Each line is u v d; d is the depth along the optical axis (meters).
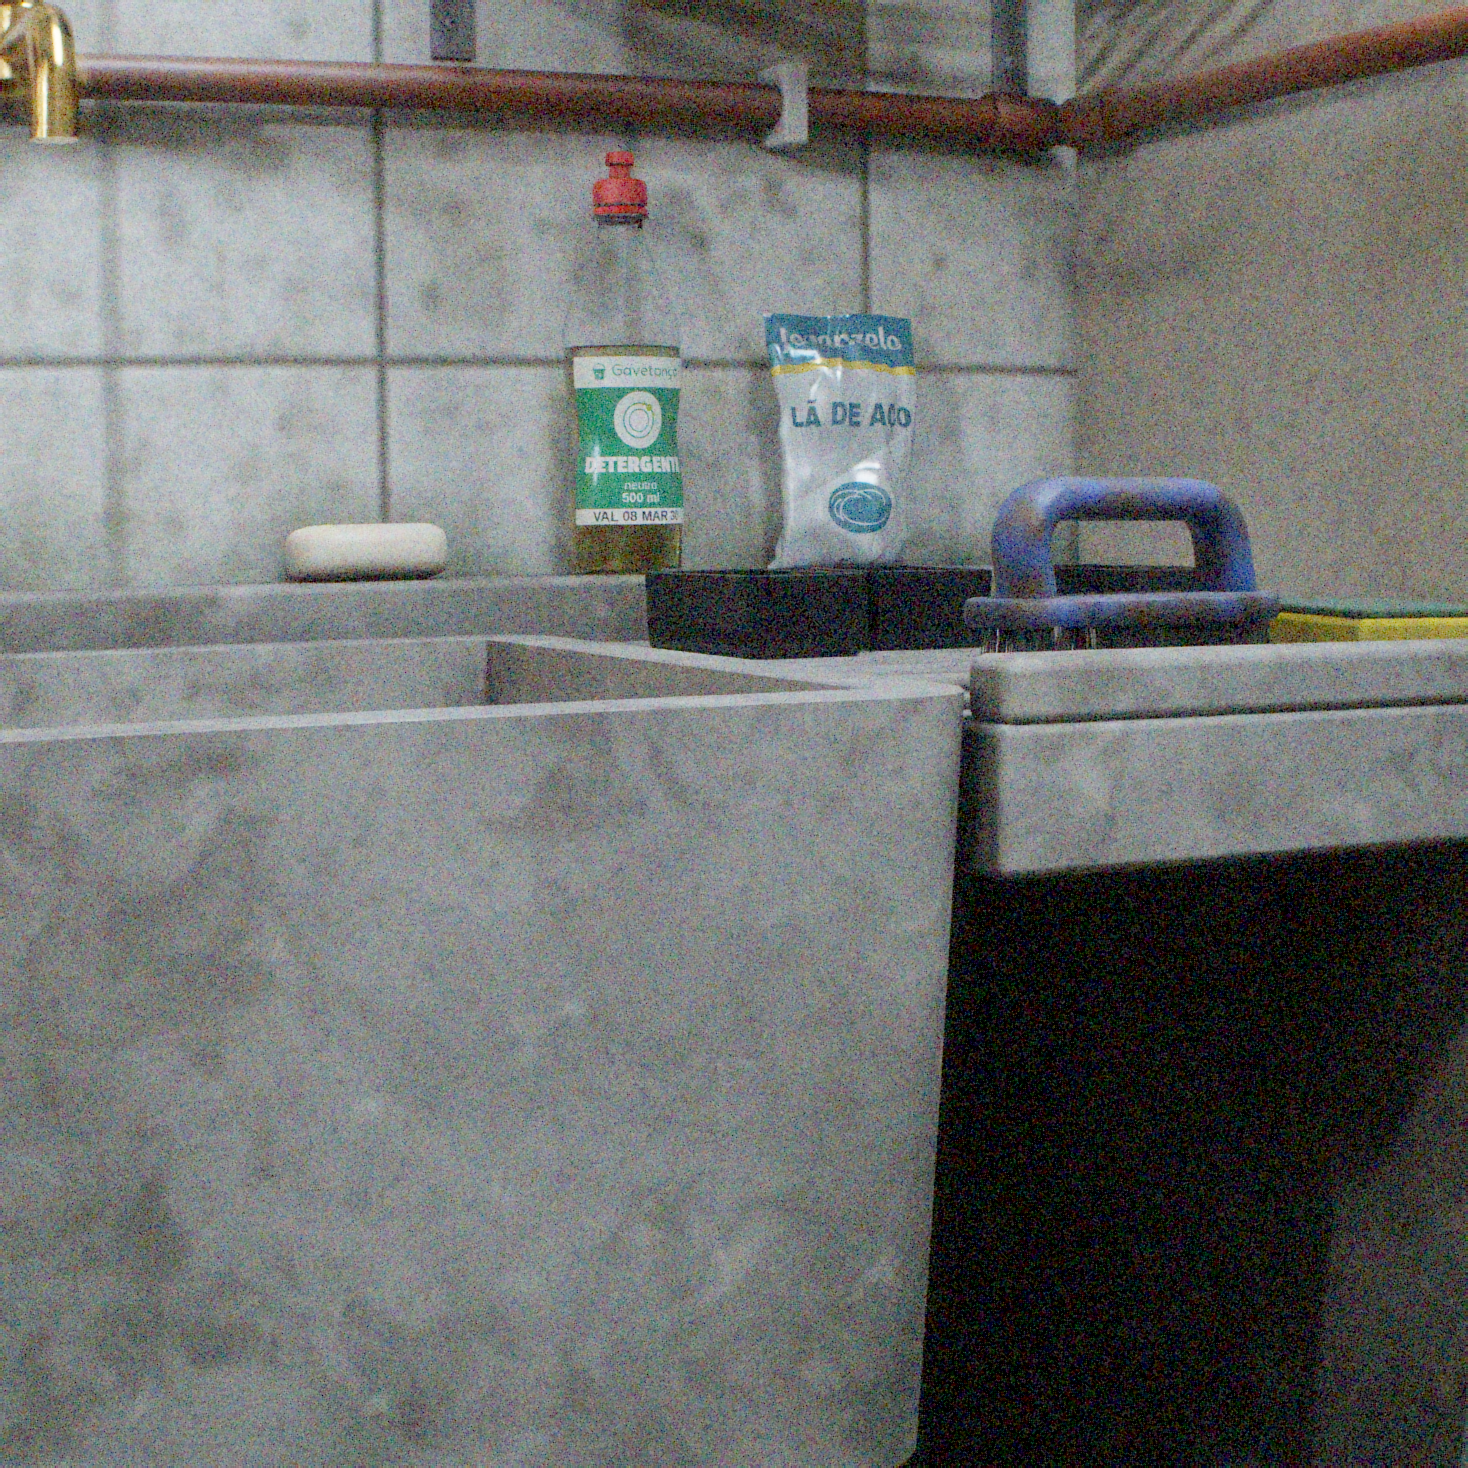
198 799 0.777
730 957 0.859
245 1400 0.815
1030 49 1.486
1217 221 1.380
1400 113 1.227
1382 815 0.960
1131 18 1.440
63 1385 0.789
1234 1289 1.251
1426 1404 1.114
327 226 1.331
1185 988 1.277
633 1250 0.863
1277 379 1.342
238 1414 0.814
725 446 1.438
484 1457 0.853
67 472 1.292
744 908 0.858
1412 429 1.241
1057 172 1.504
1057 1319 1.414
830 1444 0.908
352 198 1.334
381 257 1.345
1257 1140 1.227
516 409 1.386
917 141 1.464
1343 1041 1.159
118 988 0.776
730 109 1.381
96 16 1.267
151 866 0.774
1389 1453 1.140
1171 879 1.283
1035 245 1.503
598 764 0.828
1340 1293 1.170
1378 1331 1.144
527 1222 0.845
